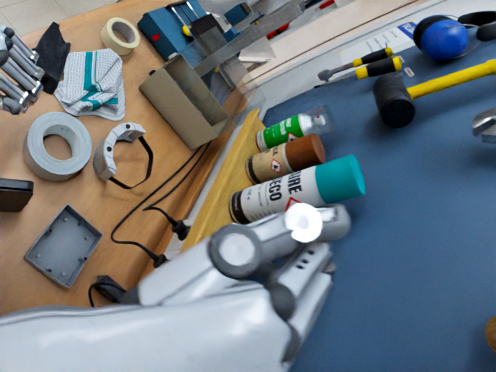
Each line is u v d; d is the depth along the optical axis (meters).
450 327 0.176
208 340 0.083
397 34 0.757
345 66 0.608
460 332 0.168
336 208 0.131
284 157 0.410
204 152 0.861
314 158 0.389
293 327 0.110
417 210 0.277
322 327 0.249
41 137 0.416
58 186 0.466
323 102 0.627
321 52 1.051
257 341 0.089
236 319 0.089
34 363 0.062
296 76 1.014
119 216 0.567
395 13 1.657
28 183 0.306
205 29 0.847
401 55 0.570
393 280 0.240
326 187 0.307
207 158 0.858
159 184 0.688
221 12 1.462
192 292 0.093
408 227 0.270
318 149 0.398
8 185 0.282
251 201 0.365
